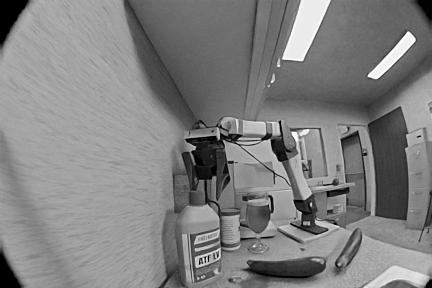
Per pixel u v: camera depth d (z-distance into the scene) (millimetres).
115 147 192
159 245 284
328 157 2296
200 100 563
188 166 376
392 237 879
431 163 559
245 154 888
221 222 461
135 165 243
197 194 294
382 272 101
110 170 177
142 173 265
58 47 63
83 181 124
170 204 383
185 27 243
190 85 462
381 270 110
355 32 859
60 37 59
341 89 2026
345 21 786
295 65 1665
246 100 551
